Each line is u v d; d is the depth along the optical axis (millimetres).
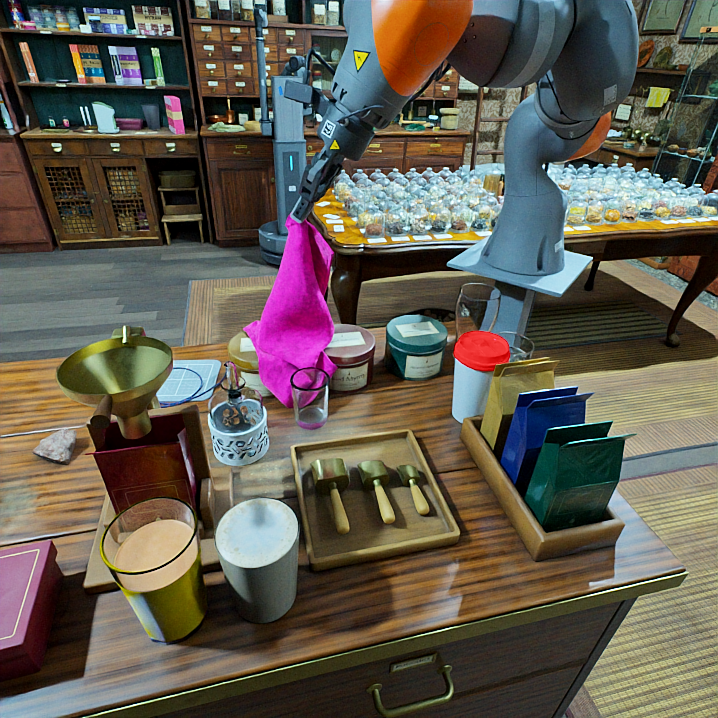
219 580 577
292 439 785
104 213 3762
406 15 567
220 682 492
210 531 613
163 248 3965
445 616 549
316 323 851
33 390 872
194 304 3136
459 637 558
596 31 755
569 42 779
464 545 628
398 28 576
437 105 4252
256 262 3779
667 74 4030
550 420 632
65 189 3807
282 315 824
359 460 741
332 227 2169
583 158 4887
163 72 3664
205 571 586
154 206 3819
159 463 541
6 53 3251
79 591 561
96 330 2830
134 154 3589
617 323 3090
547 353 2764
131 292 3264
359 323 2986
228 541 481
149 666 497
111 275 3486
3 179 3465
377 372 954
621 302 3354
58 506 660
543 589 581
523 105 1183
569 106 845
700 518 1811
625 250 2379
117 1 3384
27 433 780
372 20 586
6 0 3254
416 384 925
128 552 478
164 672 492
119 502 560
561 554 615
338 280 2068
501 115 4457
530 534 613
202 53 3475
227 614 543
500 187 2426
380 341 1055
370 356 877
